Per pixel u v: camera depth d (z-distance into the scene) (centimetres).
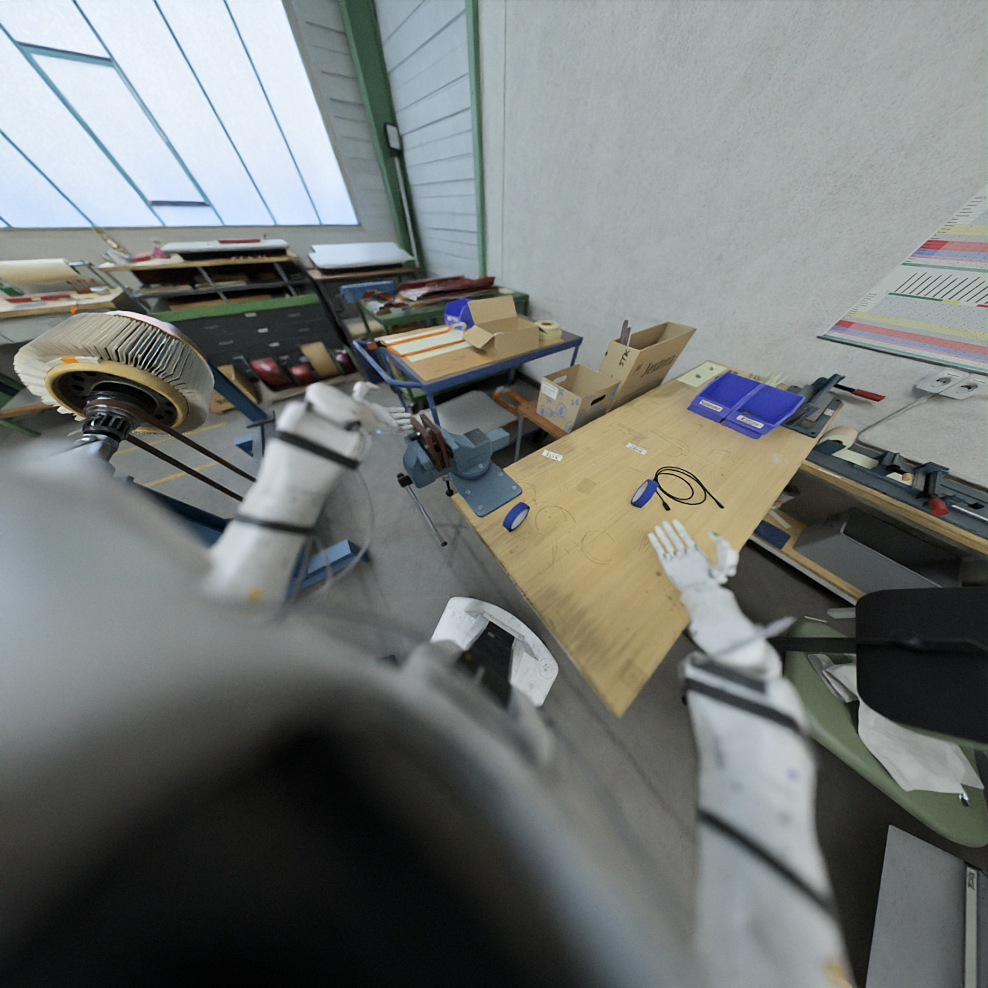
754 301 115.0
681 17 93.5
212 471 187.2
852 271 91.9
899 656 50.9
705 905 18.4
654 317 150.7
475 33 147.7
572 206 155.9
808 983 14.6
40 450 201.1
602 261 158.1
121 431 73.6
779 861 17.8
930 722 42.5
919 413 95.6
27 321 175.4
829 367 107.3
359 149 248.6
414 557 142.8
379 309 159.0
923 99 70.2
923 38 66.8
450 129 199.8
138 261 196.9
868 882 74.8
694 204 114.7
